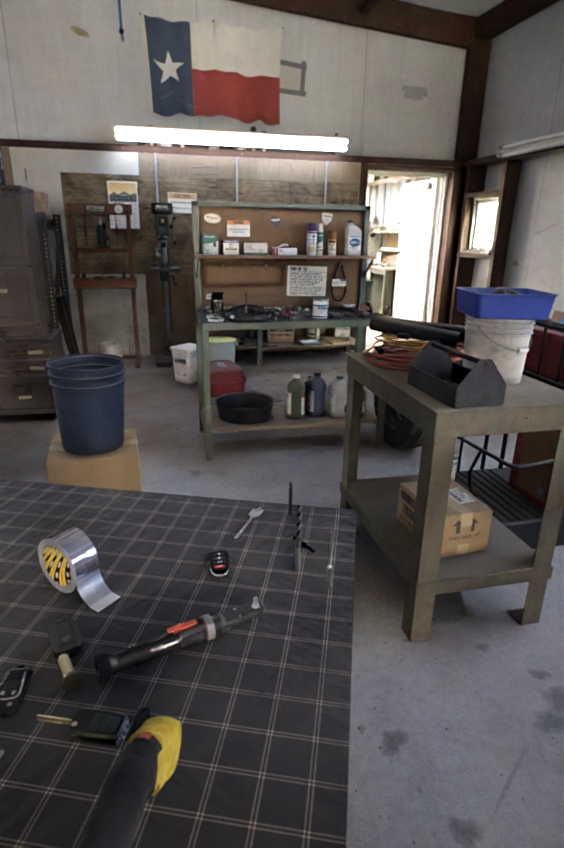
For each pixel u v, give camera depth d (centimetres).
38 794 58.3
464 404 164.3
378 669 179.8
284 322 319.9
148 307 601.9
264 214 350.4
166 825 55.5
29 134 542.1
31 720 67.1
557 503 185.4
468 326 193.6
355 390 243.0
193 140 543.1
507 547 204.9
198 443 368.0
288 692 71.8
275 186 588.9
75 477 184.1
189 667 75.6
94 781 59.8
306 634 82.2
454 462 228.4
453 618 204.3
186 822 55.8
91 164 544.1
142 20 525.4
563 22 494.8
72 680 71.2
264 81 562.0
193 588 92.3
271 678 74.0
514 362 188.4
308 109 589.6
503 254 591.2
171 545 104.8
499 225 579.2
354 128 606.1
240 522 113.4
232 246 340.0
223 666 75.9
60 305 505.5
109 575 95.4
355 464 255.8
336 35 571.9
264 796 58.5
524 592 219.9
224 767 61.6
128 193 559.1
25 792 58.5
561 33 497.7
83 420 181.5
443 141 632.2
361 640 192.5
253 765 61.9
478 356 191.1
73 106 542.3
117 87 544.9
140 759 49.1
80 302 550.6
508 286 592.9
